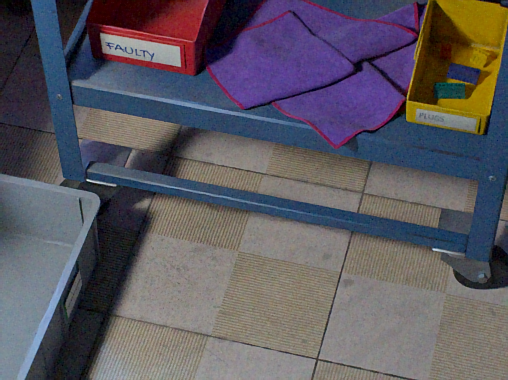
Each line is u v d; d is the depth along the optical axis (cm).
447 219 187.2
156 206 204.7
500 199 172.3
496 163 167.4
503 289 194.1
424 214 203.0
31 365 173.3
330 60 177.9
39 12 168.4
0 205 197.3
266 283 195.4
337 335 189.6
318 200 205.0
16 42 227.6
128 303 193.6
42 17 168.9
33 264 197.8
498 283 192.5
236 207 188.8
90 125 215.4
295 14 186.9
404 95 176.8
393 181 207.1
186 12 187.5
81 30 184.2
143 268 197.4
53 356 185.7
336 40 180.9
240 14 187.4
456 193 205.4
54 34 170.7
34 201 194.4
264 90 176.2
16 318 191.9
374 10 187.5
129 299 194.0
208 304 193.2
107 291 194.9
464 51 181.8
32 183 192.3
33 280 196.0
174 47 176.0
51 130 214.9
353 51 179.0
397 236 184.3
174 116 177.2
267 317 191.7
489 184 170.7
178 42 175.3
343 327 190.4
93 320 191.8
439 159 170.2
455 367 185.9
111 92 176.9
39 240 200.6
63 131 185.1
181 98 175.6
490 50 181.8
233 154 211.1
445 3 178.4
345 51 179.1
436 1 178.6
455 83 175.9
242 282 195.6
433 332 189.6
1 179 192.8
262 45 181.9
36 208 195.5
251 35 183.3
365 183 207.0
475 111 174.8
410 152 170.6
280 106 176.0
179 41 175.1
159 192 190.8
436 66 180.1
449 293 193.8
